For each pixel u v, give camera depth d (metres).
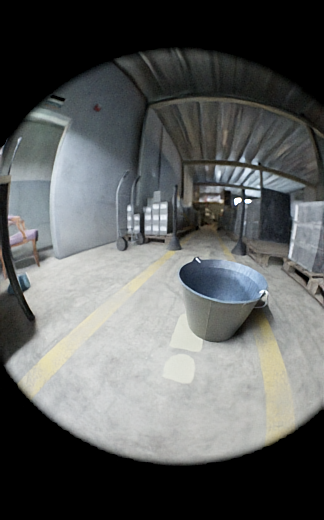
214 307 0.282
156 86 0.997
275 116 1.298
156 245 1.903
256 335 0.364
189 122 2.885
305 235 0.677
